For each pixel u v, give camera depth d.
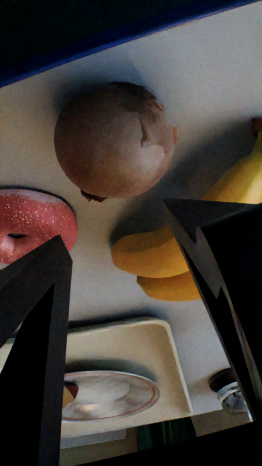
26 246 0.366
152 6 0.508
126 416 0.681
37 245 0.361
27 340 0.110
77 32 0.524
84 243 0.395
